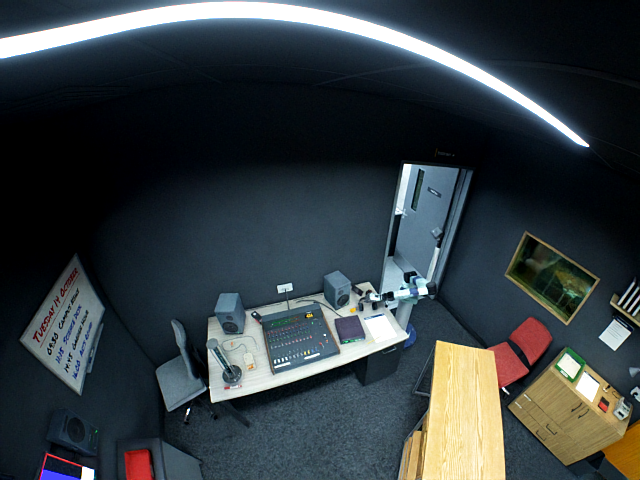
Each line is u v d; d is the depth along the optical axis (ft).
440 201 10.059
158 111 2.486
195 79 2.192
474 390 4.661
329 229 6.427
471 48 0.936
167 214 3.539
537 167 6.737
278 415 5.505
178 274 4.234
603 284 5.493
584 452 4.478
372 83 3.022
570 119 1.779
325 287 6.849
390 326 6.832
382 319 7.006
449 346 5.679
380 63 1.664
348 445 5.346
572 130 2.110
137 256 3.303
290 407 5.859
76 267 1.738
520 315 8.044
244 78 2.821
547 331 6.856
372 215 7.054
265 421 5.192
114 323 2.925
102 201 2.235
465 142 7.597
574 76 0.809
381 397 6.977
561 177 6.152
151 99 2.254
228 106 3.412
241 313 5.307
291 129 4.467
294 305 6.626
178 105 2.726
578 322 6.205
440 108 5.480
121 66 0.573
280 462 4.310
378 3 0.608
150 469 1.378
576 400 4.937
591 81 0.766
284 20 0.674
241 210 4.677
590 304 5.858
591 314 5.839
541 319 7.328
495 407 4.325
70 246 1.586
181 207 3.711
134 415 2.349
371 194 6.639
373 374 6.892
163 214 3.472
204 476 2.922
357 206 6.579
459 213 9.484
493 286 8.958
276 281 6.201
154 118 2.492
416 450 4.512
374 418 6.283
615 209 4.991
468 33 0.762
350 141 5.434
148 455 1.581
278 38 1.019
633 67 0.452
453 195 9.510
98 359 1.868
